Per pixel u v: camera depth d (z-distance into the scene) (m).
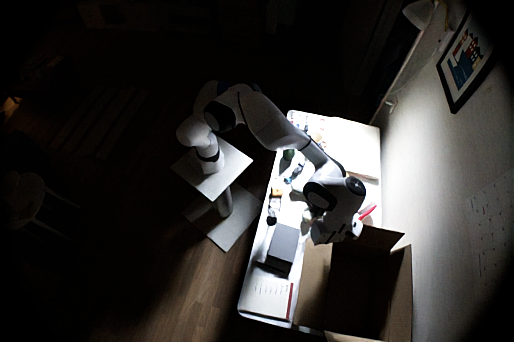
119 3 2.967
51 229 1.545
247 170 2.156
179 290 1.631
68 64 2.394
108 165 2.133
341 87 2.788
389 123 1.384
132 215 1.899
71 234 1.788
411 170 1.017
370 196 1.237
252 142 2.321
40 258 1.665
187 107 2.534
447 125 0.809
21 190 1.300
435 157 0.852
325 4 3.979
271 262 1.053
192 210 1.929
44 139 2.271
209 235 1.830
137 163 2.155
